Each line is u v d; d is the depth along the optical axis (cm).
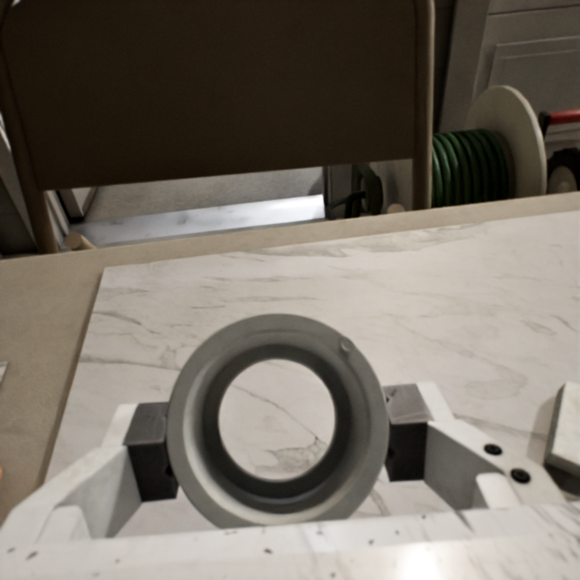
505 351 23.9
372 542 7.2
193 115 50.6
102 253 32.9
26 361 26.0
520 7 143.1
